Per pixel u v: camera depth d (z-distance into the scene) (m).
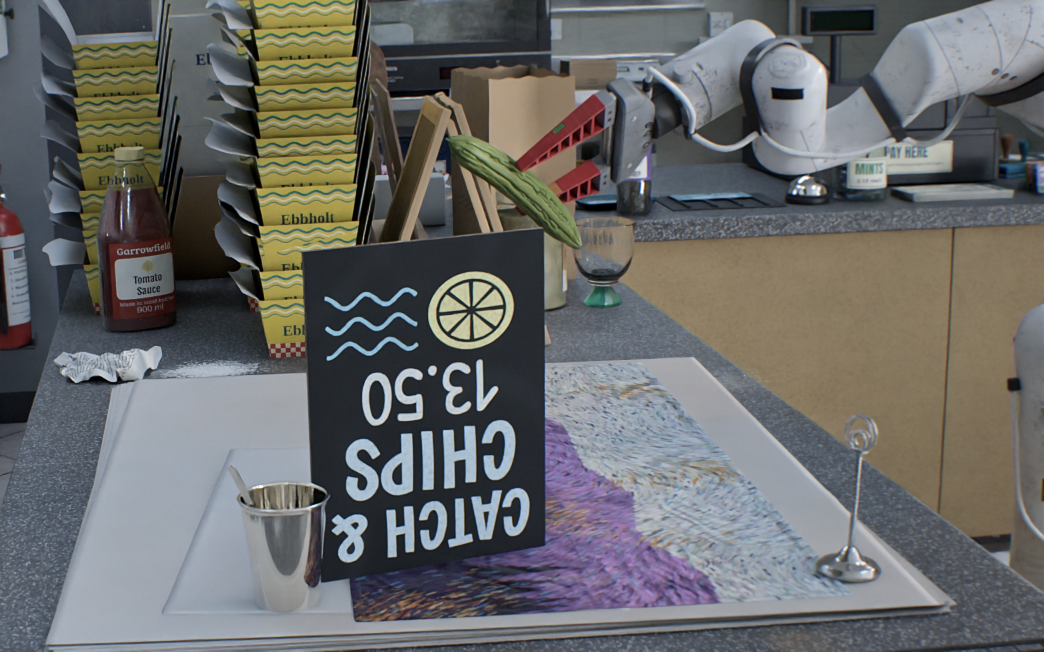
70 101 2.680
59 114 2.684
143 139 2.313
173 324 2.293
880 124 1.696
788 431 1.676
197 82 2.558
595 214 3.069
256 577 1.256
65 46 2.659
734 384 1.862
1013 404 1.594
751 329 3.074
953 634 1.167
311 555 1.245
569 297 2.358
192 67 2.552
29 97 4.907
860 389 3.115
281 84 1.996
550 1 5.383
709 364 1.955
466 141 1.638
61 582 1.354
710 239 3.029
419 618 1.229
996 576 1.269
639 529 1.393
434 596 1.269
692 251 3.032
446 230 2.958
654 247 3.026
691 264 3.037
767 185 3.353
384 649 1.197
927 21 1.655
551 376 1.900
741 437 1.639
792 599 1.230
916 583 1.246
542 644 1.192
